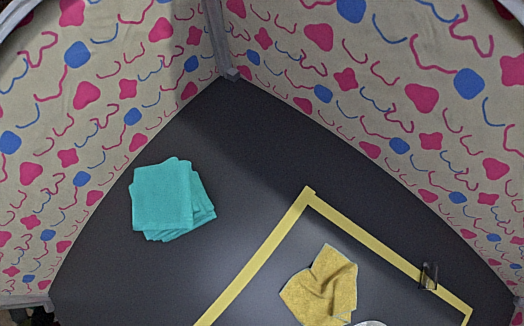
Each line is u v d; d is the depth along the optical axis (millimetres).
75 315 351
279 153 570
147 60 410
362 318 388
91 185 454
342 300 399
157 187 387
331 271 444
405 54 256
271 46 467
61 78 238
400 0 188
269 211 509
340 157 563
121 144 494
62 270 410
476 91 191
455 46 175
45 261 344
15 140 188
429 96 277
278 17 372
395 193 517
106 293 403
